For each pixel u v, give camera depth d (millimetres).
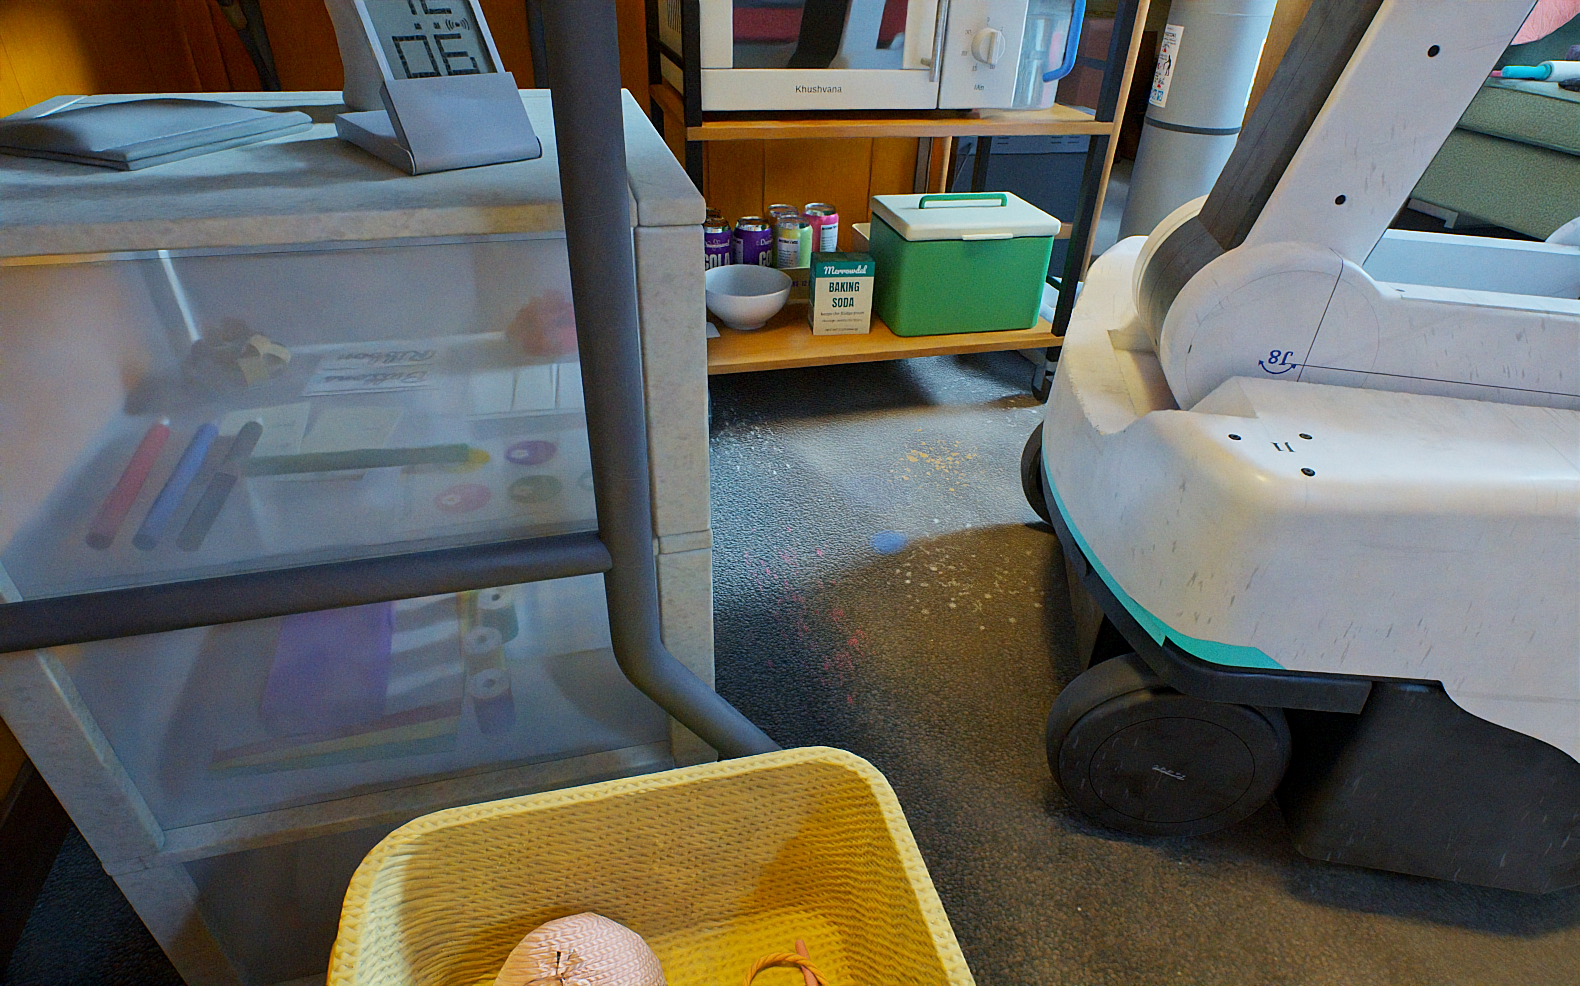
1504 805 622
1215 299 631
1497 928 686
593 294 325
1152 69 3519
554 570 390
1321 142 595
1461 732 603
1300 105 609
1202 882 713
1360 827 646
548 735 789
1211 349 652
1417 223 2545
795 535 1106
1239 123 1818
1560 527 531
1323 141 594
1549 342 608
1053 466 785
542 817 352
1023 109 1268
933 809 766
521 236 1292
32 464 741
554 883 370
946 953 305
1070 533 745
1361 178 603
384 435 533
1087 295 890
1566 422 601
